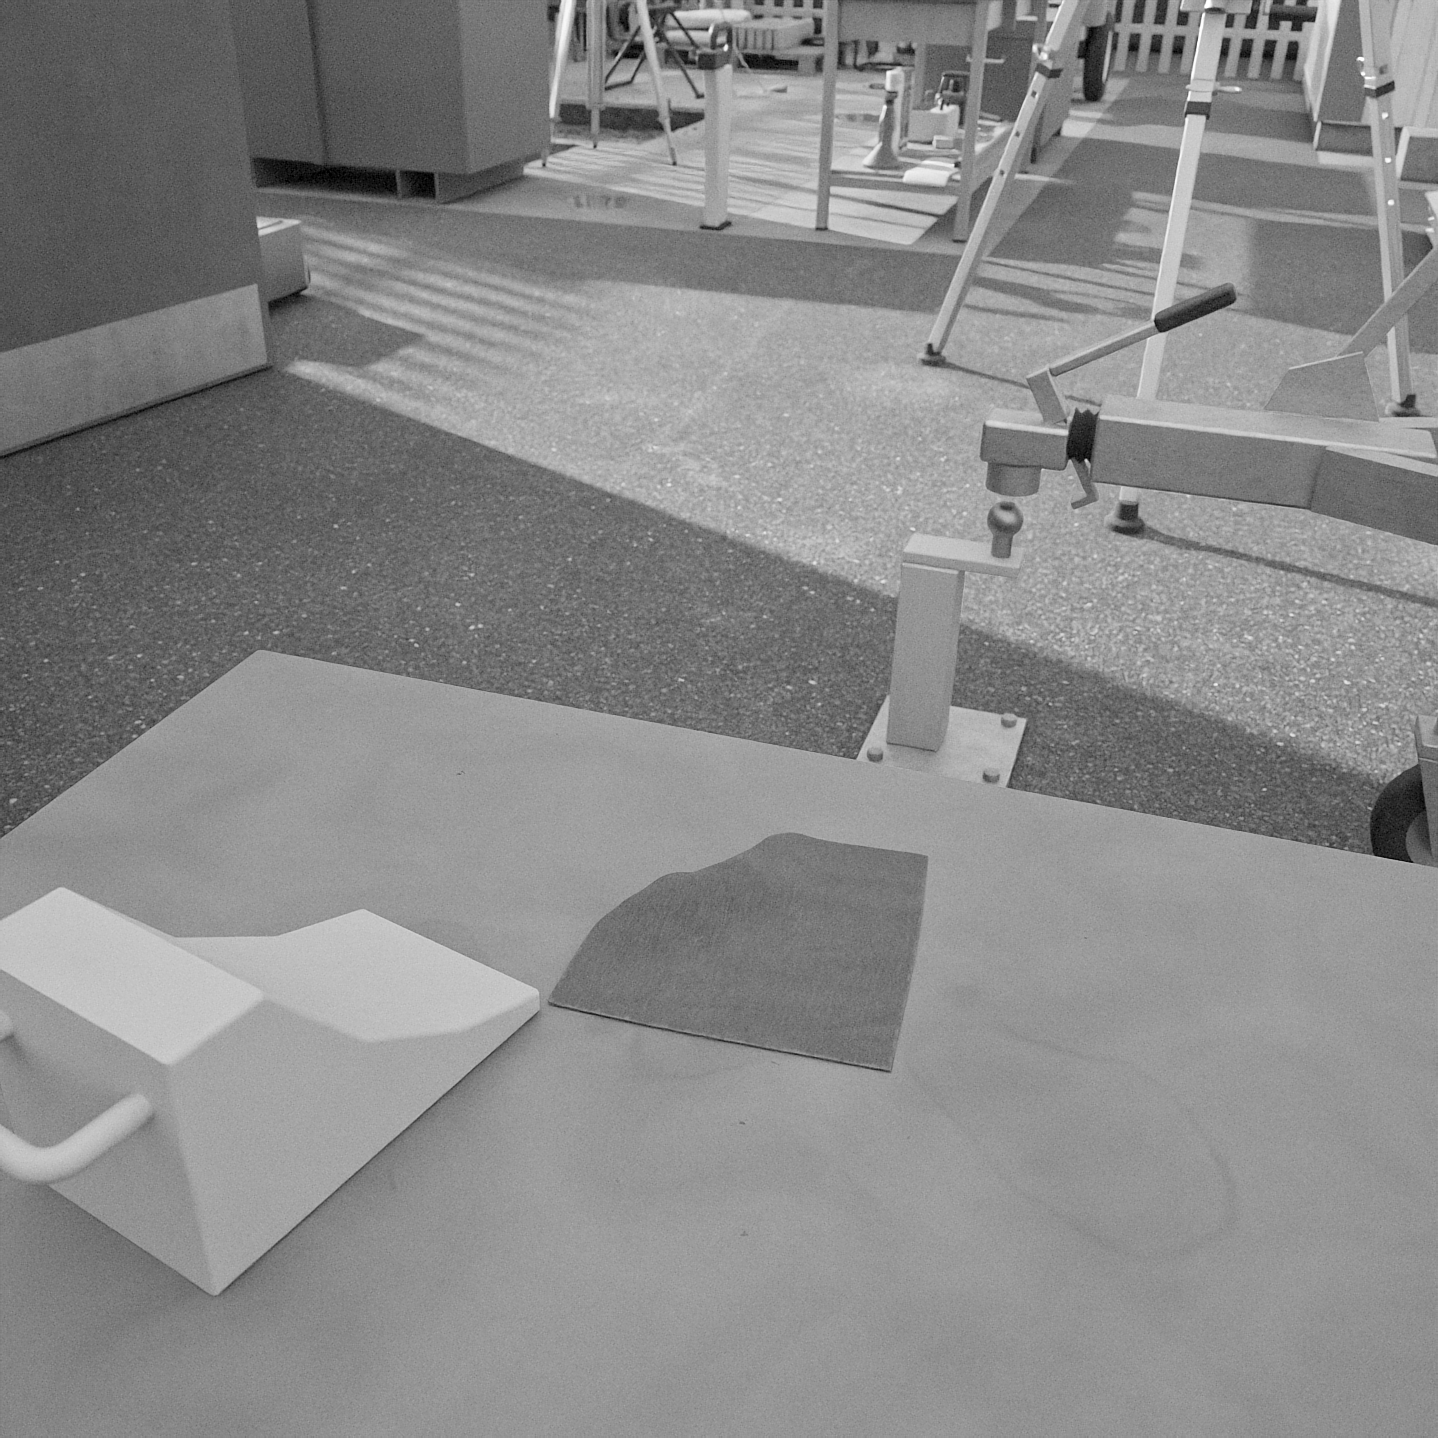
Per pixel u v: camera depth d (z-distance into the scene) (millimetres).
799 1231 596
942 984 734
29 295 3121
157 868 805
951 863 827
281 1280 570
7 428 3154
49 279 3154
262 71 5764
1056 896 801
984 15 5012
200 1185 534
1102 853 839
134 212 3303
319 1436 513
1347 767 2159
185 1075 511
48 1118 577
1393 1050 699
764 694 2314
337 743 926
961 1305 567
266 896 785
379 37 5551
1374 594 2707
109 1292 563
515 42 5869
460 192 5938
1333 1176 629
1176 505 3084
